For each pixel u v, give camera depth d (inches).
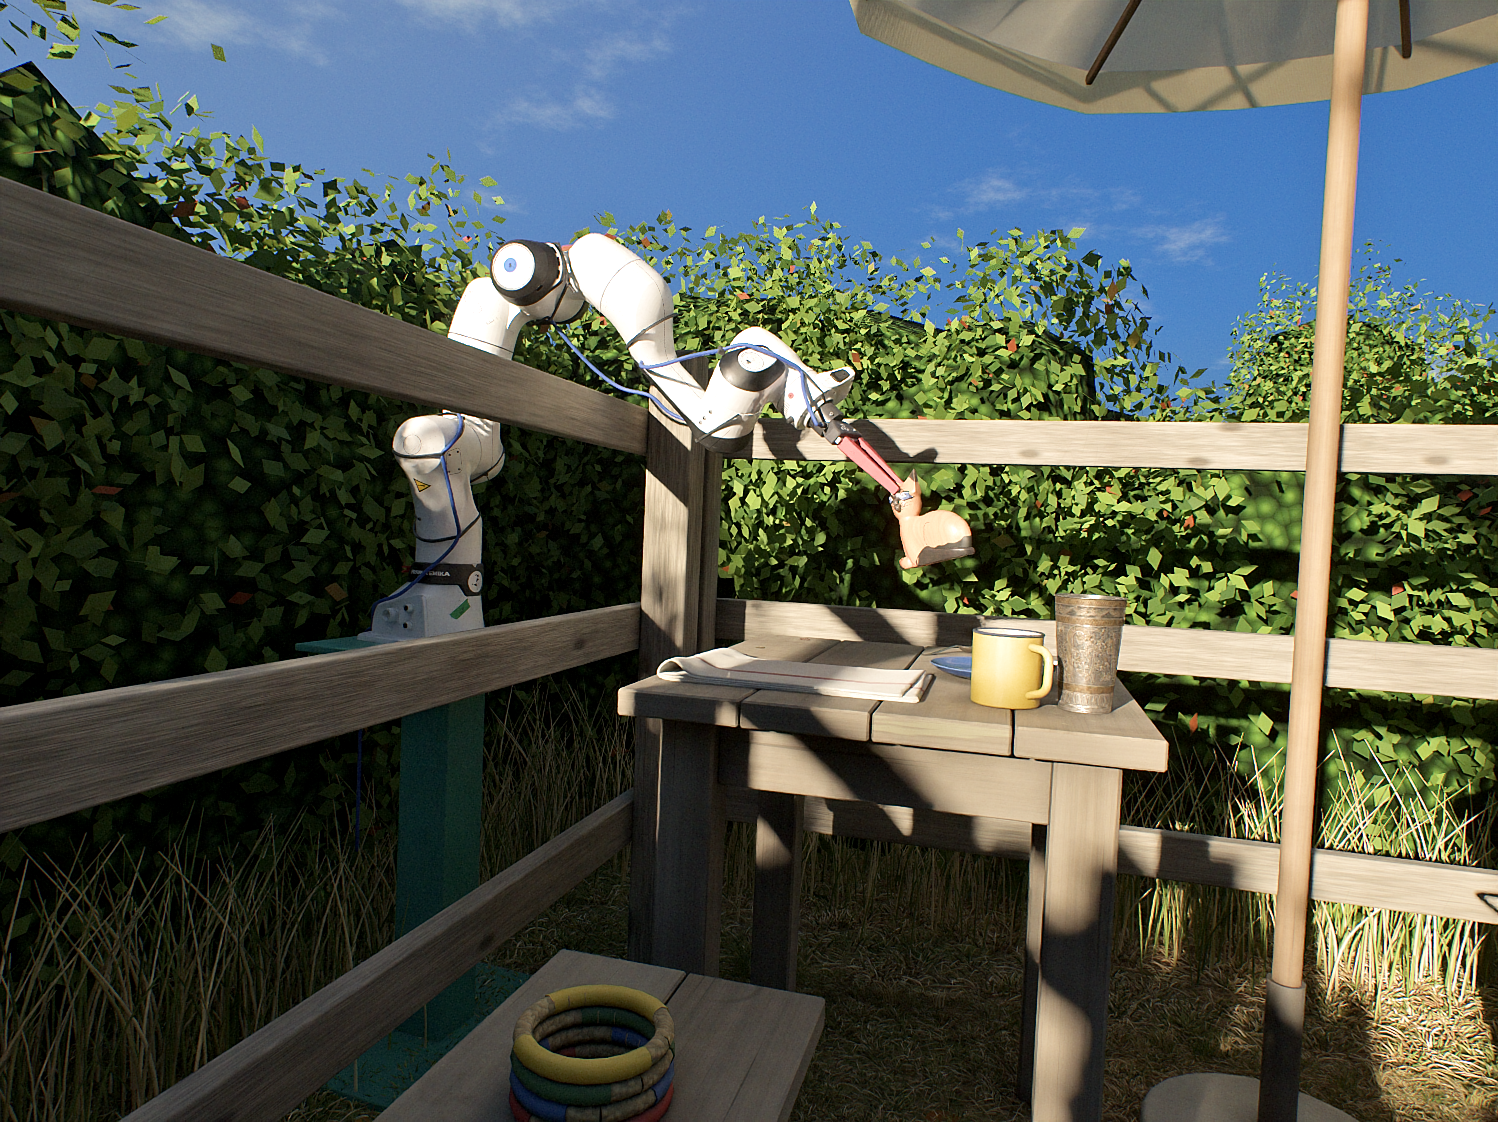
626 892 90.80
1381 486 99.78
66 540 55.58
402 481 80.32
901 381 123.37
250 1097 35.92
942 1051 65.71
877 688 44.63
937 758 42.49
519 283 58.20
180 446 69.51
